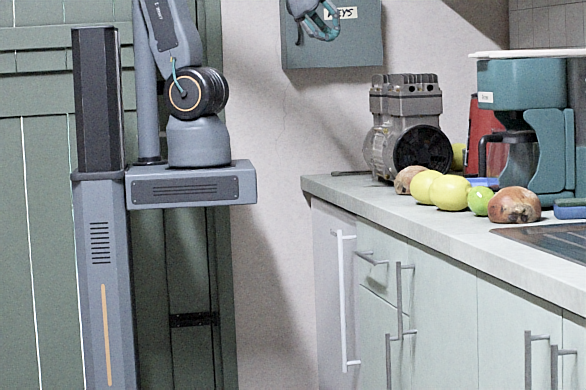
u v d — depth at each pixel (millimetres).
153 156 2915
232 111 3288
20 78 3161
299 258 3374
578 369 1612
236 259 3336
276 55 3296
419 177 2517
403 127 2833
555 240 2009
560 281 1631
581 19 2934
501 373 1906
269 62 3294
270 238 3350
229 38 3263
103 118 2652
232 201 2701
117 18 3178
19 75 3159
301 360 3408
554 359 1606
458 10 3390
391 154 2840
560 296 1634
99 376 2705
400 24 3359
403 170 2749
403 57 3372
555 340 1685
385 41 3356
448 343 2165
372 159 3004
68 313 3268
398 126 2858
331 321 3166
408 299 2402
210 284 3329
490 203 2224
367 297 2722
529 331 1695
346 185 3005
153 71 2898
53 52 3152
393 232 2477
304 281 3384
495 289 1911
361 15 3250
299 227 3364
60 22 3147
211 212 3307
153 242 3296
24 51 3135
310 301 3394
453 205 2388
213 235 3316
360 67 3349
